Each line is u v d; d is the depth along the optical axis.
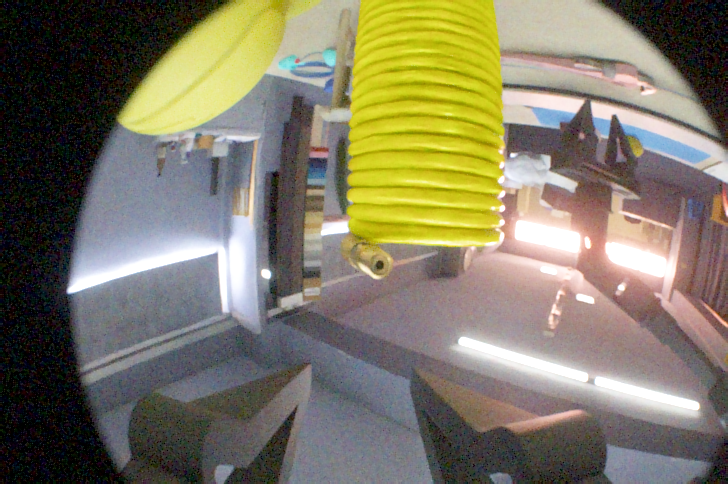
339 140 2.638
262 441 0.063
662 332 0.275
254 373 2.006
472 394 0.087
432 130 0.145
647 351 2.867
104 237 1.064
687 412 1.716
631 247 6.056
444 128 0.144
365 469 1.387
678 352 0.260
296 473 1.276
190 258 1.671
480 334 3.054
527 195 6.876
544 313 3.791
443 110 0.141
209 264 1.817
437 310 3.557
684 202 4.510
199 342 1.823
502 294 4.371
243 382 1.880
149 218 1.350
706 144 0.320
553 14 0.208
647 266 5.991
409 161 0.149
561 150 2.305
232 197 1.855
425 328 3.075
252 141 1.638
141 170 1.186
